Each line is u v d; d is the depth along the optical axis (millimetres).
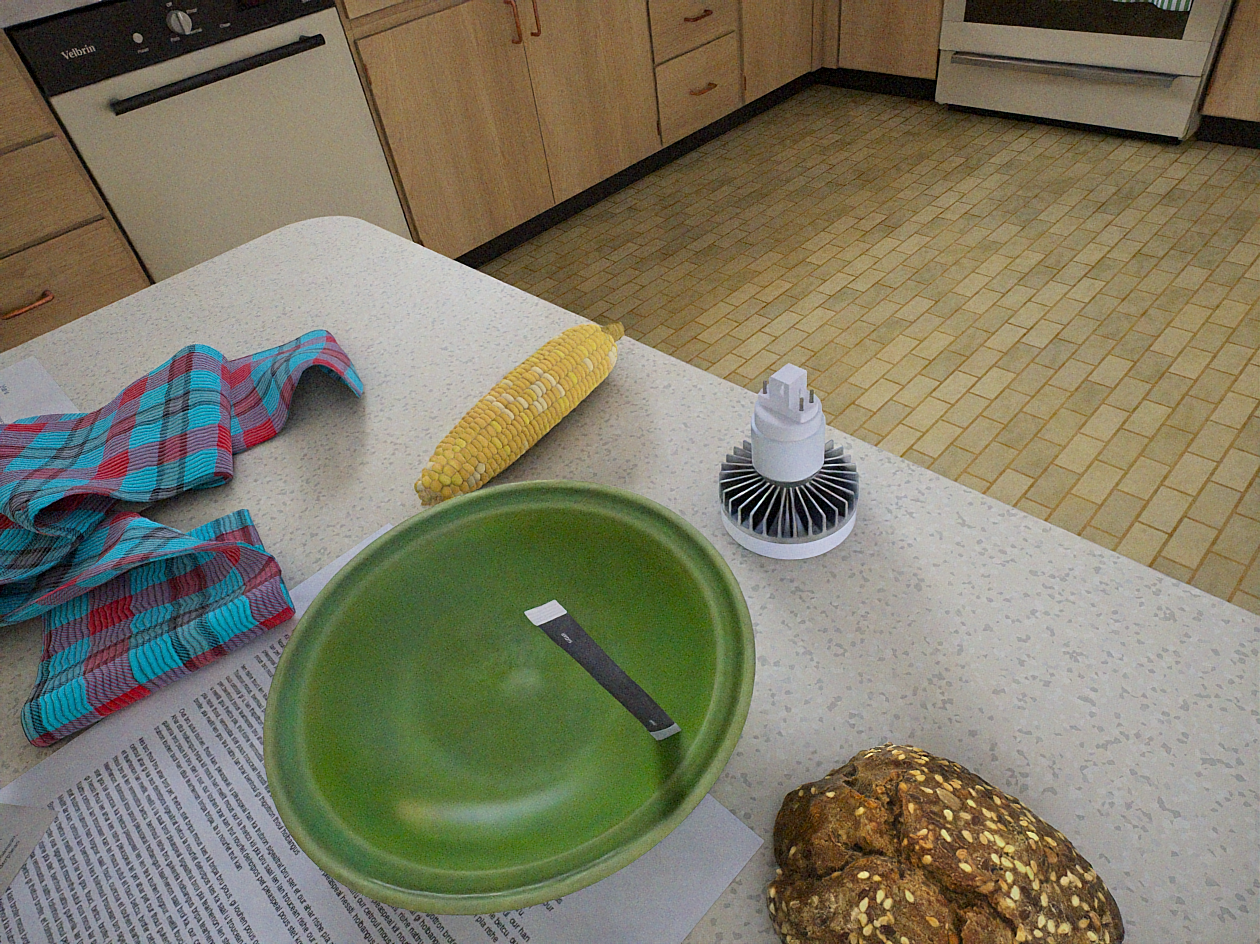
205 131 1656
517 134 2176
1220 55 2159
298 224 873
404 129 1946
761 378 1796
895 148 2607
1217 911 289
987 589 404
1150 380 1618
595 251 2356
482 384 599
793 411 401
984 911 264
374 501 517
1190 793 320
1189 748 333
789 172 2580
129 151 1577
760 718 369
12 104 1426
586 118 2317
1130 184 2223
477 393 591
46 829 375
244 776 382
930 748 348
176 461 548
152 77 1555
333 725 361
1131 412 1557
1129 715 347
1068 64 2376
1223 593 1236
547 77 2170
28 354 733
